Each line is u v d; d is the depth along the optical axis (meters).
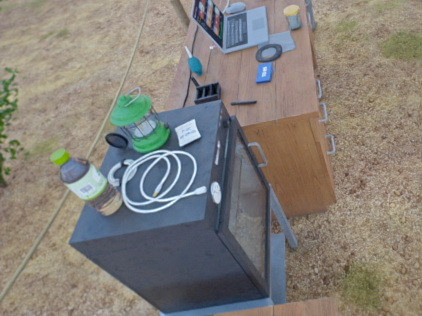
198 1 1.861
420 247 1.766
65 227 2.355
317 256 1.848
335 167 2.190
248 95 1.599
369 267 1.756
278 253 1.733
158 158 1.070
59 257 2.210
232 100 1.600
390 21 3.079
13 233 2.422
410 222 1.859
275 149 1.630
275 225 2.018
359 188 2.056
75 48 4.049
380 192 2.010
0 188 2.749
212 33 1.830
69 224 2.364
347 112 2.476
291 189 1.842
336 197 2.050
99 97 3.286
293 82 1.590
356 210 1.969
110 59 3.714
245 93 1.613
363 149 2.234
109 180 1.059
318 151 1.655
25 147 3.022
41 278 2.141
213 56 1.877
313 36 3.188
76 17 4.627
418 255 1.744
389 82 2.582
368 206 1.970
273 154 1.653
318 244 1.889
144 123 1.130
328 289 1.731
